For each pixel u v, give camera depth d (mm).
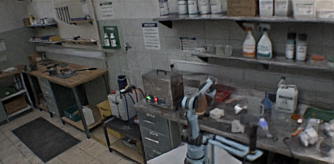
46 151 3180
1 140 3562
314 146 1401
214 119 1851
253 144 911
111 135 3420
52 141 3409
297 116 1720
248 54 1840
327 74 1646
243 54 1872
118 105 2706
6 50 4362
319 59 1506
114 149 2939
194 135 1320
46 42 4005
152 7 2467
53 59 4551
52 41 3890
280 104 1810
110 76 3460
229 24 1998
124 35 2911
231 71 2123
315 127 1514
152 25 2548
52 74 3537
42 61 4553
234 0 1720
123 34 2914
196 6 1981
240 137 1601
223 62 2179
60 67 3914
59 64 4037
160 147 2279
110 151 3029
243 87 2145
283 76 1837
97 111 3882
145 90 2169
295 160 1806
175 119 1953
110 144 3008
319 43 1605
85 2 3122
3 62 4355
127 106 2648
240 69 2062
